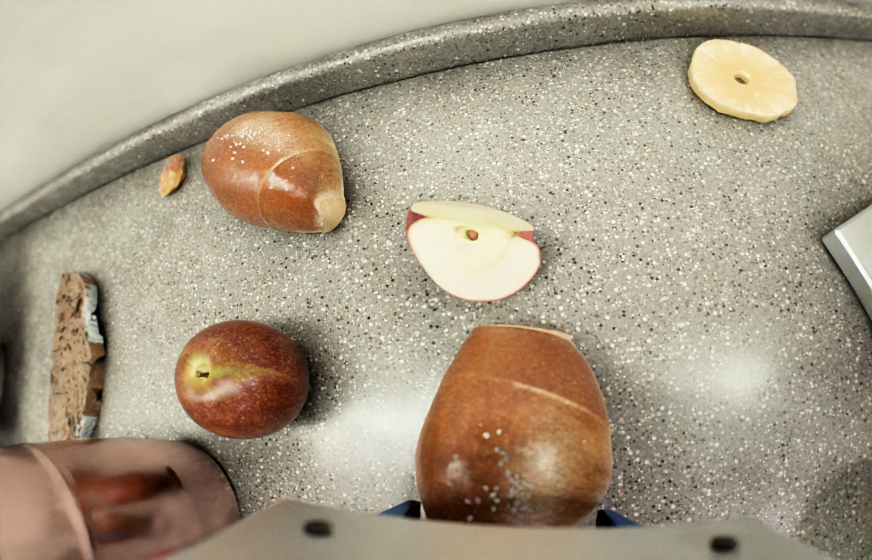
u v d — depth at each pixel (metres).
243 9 0.186
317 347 0.212
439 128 0.233
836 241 0.150
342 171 0.240
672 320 0.174
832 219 0.163
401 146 0.235
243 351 0.161
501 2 0.204
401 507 0.141
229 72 0.233
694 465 0.153
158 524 0.137
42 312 0.292
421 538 0.074
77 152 0.273
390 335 0.204
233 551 0.058
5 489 0.089
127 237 0.279
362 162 0.239
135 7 0.162
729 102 0.184
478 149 0.222
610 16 0.199
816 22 0.174
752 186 0.179
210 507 0.172
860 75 0.175
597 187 0.200
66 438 0.229
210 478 0.187
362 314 0.211
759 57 0.188
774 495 0.138
